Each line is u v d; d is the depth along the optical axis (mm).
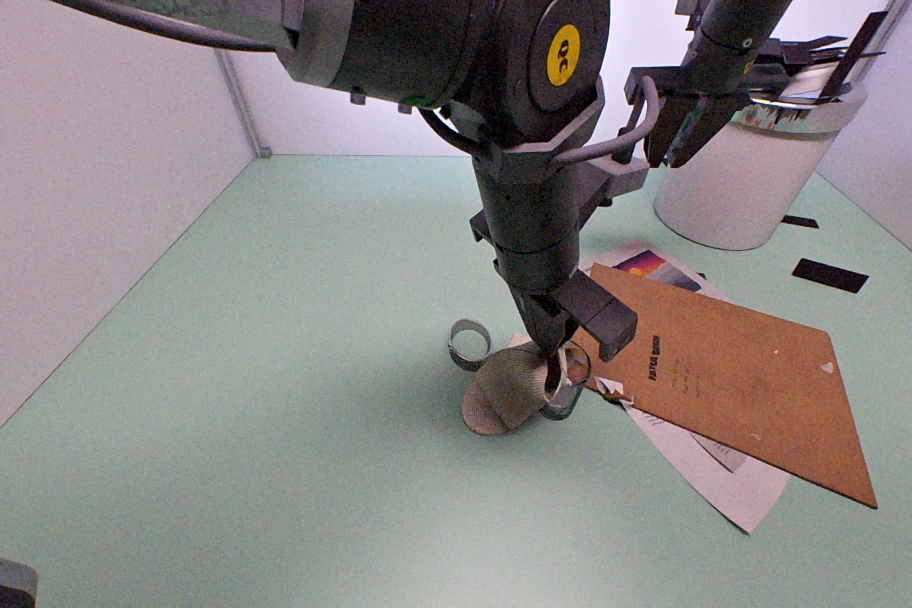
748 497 337
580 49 144
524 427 393
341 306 523
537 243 207
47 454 393
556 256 217
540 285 233
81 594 309
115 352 483
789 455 358
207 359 470
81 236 492
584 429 389
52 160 455
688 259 562
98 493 364
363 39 105
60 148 463
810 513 329
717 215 547
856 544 312
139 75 565
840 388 404
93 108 500
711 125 386
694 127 389
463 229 636
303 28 99
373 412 411
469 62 126
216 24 92
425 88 128
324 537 331
